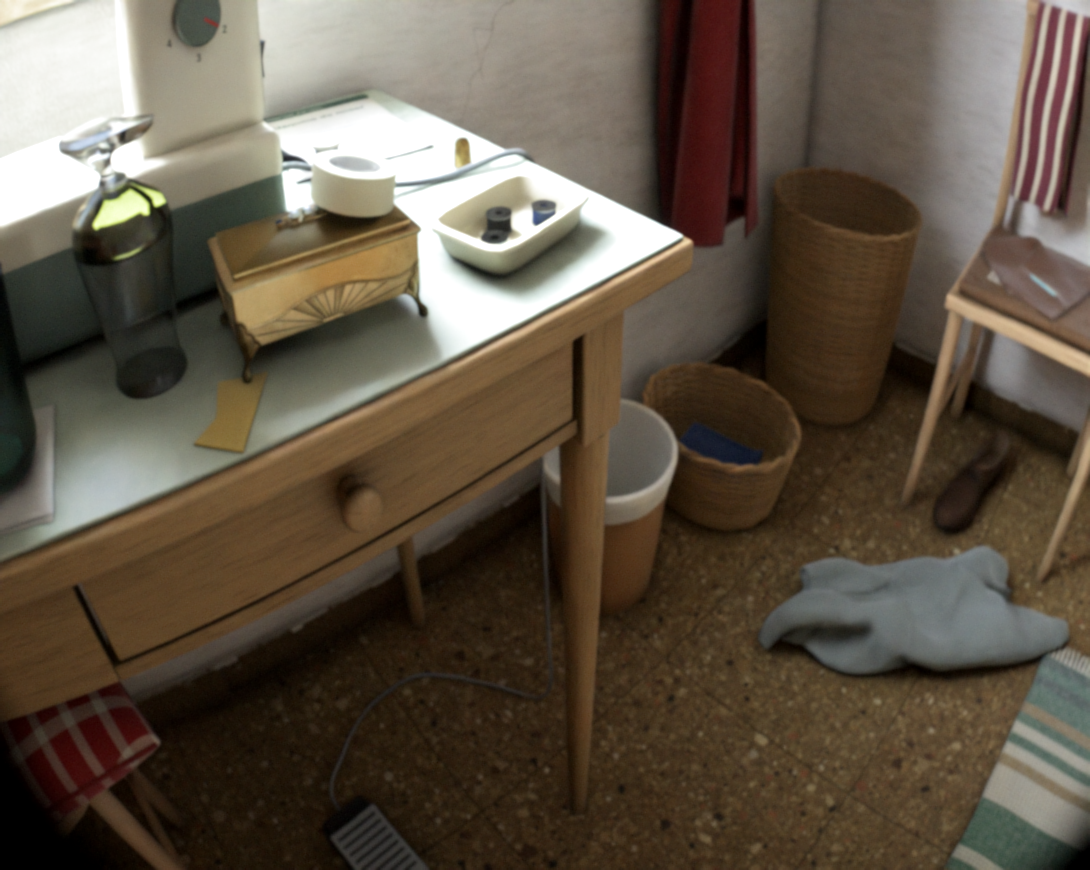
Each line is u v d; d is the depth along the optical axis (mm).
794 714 922
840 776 805
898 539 1221
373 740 879
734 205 1369
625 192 1318
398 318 429
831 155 1767
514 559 1239
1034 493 1249
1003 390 1465
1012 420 1441
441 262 492
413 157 669
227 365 373
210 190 411
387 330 417
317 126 744
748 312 1778
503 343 417
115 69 647
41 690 253
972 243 1488
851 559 1196
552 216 532
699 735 910
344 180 391
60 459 278
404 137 709
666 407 1493
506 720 939
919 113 1545
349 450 350
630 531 1053
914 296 1642
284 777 786
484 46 1020
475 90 1027
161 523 274
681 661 1038
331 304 390
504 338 420
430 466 452
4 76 539
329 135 576
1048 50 1138
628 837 762
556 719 945
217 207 417
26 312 323
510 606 1143
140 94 384
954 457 1402
